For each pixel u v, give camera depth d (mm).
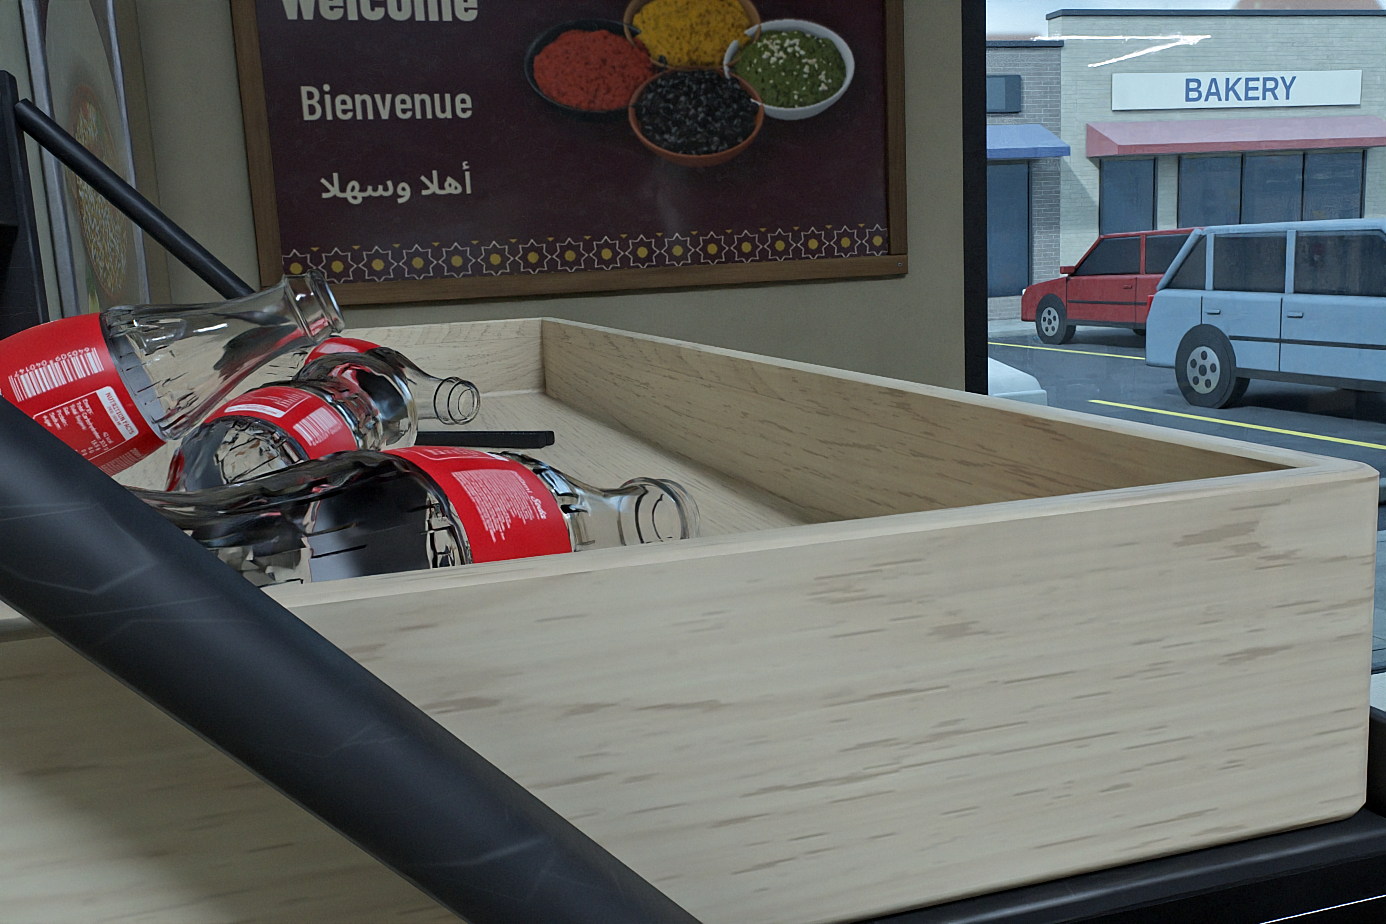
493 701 158
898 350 2281
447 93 1979
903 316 2274
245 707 126
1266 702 194
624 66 2054
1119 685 185
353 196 1960
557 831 143
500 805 138
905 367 2290
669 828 167
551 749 161
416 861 135
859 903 178
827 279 2220
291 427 388
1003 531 176
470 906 138
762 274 2164
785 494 429
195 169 1895
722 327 2176
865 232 2221
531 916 139
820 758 173
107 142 1350
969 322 2315
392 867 138
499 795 140
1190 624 188
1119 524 181
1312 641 195
